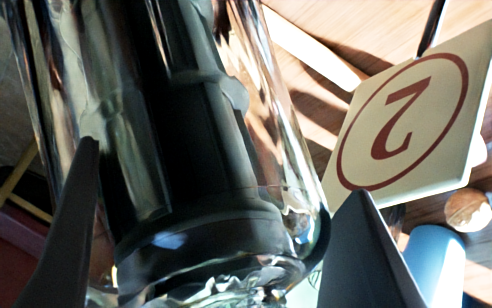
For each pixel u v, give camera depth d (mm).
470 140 209
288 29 462
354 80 475
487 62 226
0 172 3100
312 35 471
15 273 1981
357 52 467
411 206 602
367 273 124
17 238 2230
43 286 90
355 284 127
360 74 475
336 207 248
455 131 216
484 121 475
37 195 3111
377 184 234
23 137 2705
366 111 274
